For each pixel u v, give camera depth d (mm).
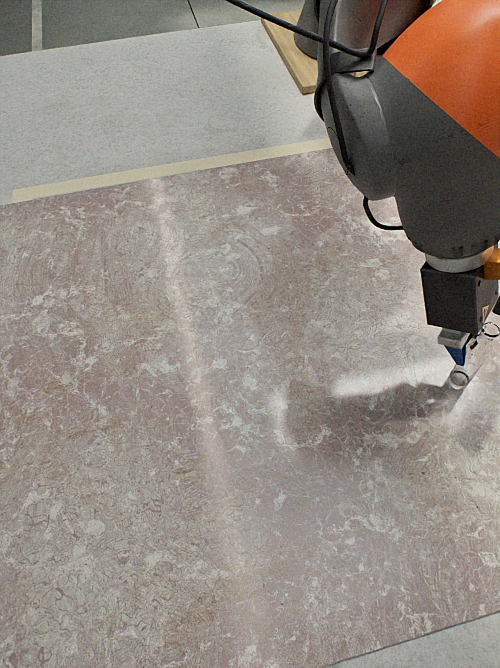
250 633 500
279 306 724
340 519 560
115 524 560
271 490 579
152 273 760
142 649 494
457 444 607
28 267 770
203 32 1168
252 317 714
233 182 872
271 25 1147
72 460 601
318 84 439
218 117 981
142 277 756
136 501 574
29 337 699
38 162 912
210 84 1046
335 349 683
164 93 1030
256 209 834
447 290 521
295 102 1007
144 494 578
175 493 578
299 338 693
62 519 563
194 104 1007
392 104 390
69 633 502
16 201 855
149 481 586
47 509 569
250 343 690
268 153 918
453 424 621
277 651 492
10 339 697
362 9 439
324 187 862
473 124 376
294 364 671
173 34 1164
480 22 357
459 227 447
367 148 402
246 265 767
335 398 643
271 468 593
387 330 699
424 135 387
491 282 535
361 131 399
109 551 544
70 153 925
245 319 712
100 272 762
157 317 715
